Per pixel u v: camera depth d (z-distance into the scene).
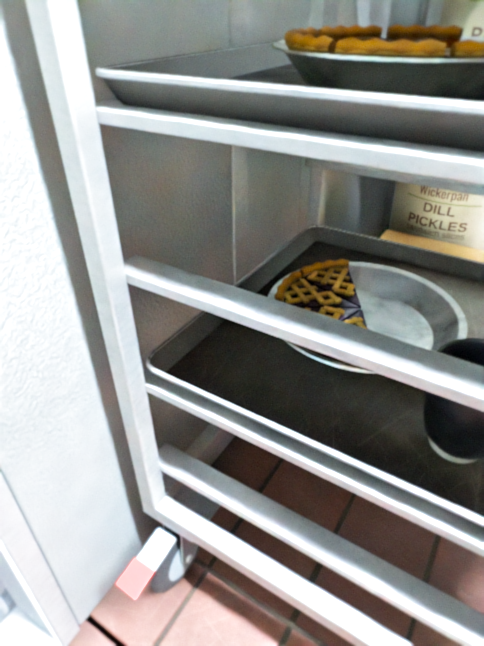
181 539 0.653
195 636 0.664
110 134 0.449
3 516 0.477
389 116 0.256
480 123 0.234
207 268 0.673
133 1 0.425
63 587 0.611
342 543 0.524
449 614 0.463
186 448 0.791
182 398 0.509
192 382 0.528
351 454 0.443
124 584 0.598
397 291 0.668
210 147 0.591
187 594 0.713
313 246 0.813
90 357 0.521
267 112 0.298
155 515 0.645
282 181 0.793
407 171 0.257
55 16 0.307
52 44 0.316
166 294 0.425
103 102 0.375
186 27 0.492
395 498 0.406
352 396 0.508
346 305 0.601
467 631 0.451
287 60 0.569
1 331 0.413
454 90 0.359
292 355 0.566
